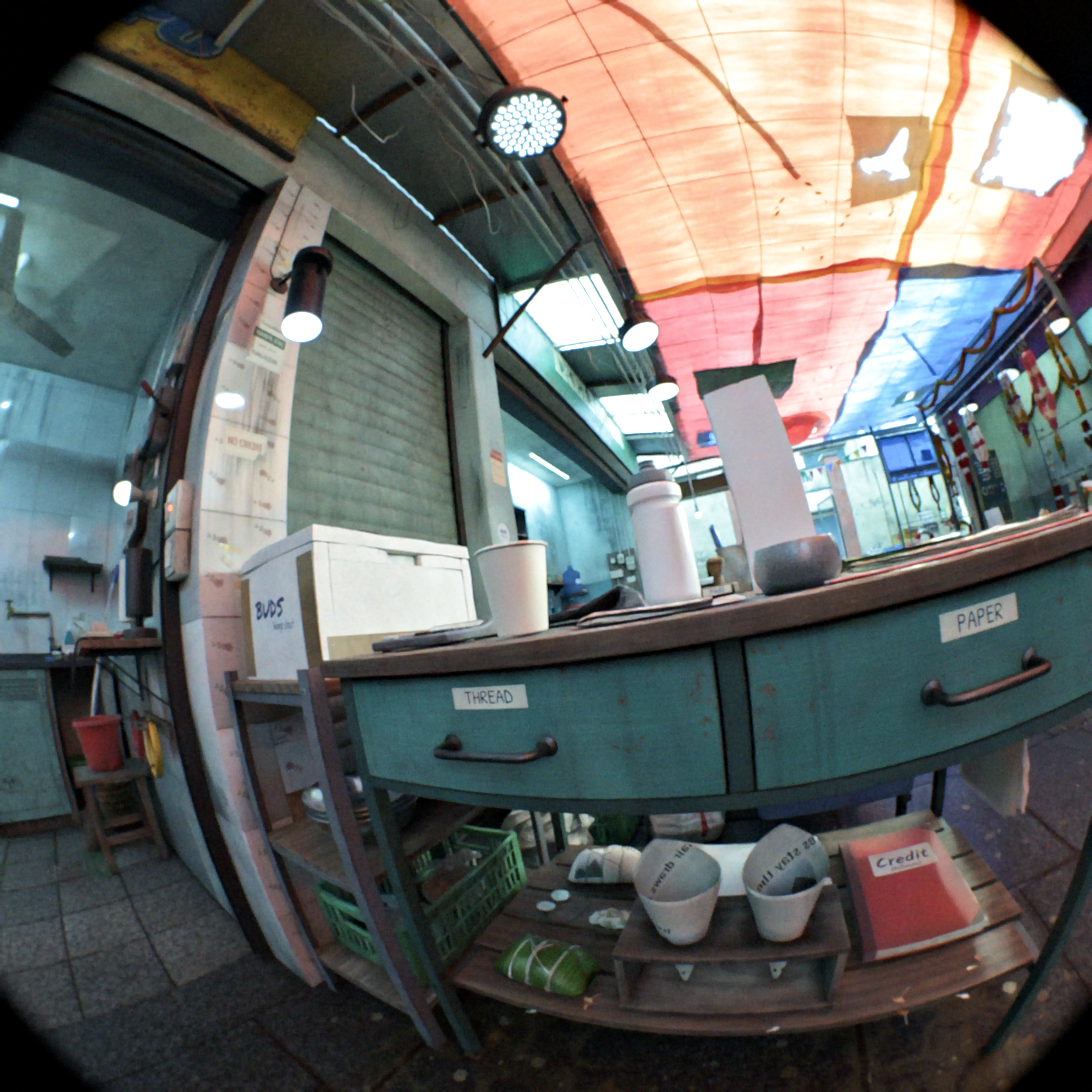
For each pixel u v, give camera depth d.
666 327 2.619
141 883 0.675
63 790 0.833
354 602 0.614
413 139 1.135
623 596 0.660
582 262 1.985
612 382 3.679
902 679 0.232
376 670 0.425
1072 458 2.122
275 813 0.647
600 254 1.884
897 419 4.381
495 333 2.172
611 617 0.361
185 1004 0.297
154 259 1.031
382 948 0.428
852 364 3.031
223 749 0.593
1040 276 1.026
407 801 0.626
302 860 0.516
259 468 0.796
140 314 1.286
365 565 0.650
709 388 3.456
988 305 1.682
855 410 3.967
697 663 0.304
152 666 0.859
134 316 1.271
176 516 0.640
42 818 0.663
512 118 0.744
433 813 0.716
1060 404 2.093
